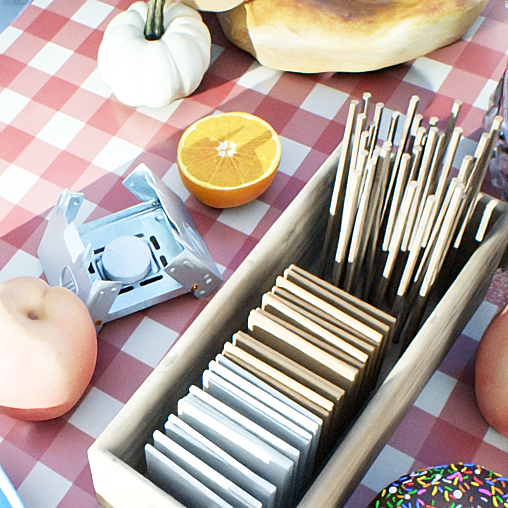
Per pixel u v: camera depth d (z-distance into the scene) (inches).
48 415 20.43
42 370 19.38
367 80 25.88
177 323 22.48
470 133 24.38
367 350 18.17
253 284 19.85
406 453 19.95
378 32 24.83
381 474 19.78
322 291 18.97
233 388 18.07
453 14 24.67
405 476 18.17
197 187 23.11
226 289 19.11
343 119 25.23
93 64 27.72
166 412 19.35
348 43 25.00
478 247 18.93
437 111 24.93
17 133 26.63
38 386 19.56
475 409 20.27
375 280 21.09
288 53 25.71
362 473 19.25
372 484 19.69
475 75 25.43
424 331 17.97
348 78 26.02
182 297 22.87
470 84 25.28
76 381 19.93
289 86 26.16
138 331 22.51
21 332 19.17
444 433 20.07
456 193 16.69
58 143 26.20
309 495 16.55
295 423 17.67
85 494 20.45
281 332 18.54
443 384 20.69
